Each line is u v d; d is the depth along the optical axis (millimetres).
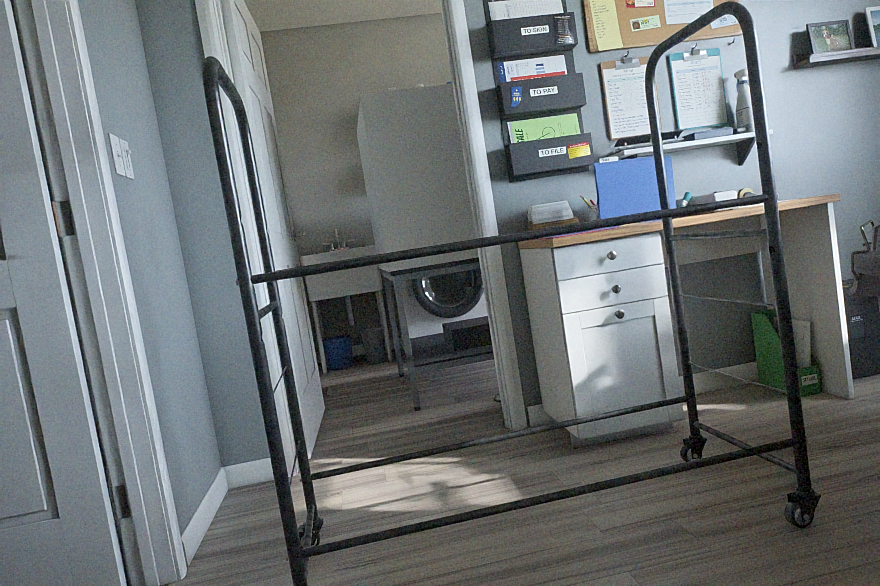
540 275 2354
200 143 2396
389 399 3515
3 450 1641
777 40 2728
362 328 5223
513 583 1489
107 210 1696
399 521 1925
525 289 2591
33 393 1650
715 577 1388
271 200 2760
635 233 2181
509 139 2568
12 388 1638
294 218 5101
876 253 1205
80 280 1689
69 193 1665
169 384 1990
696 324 2733
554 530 1715
